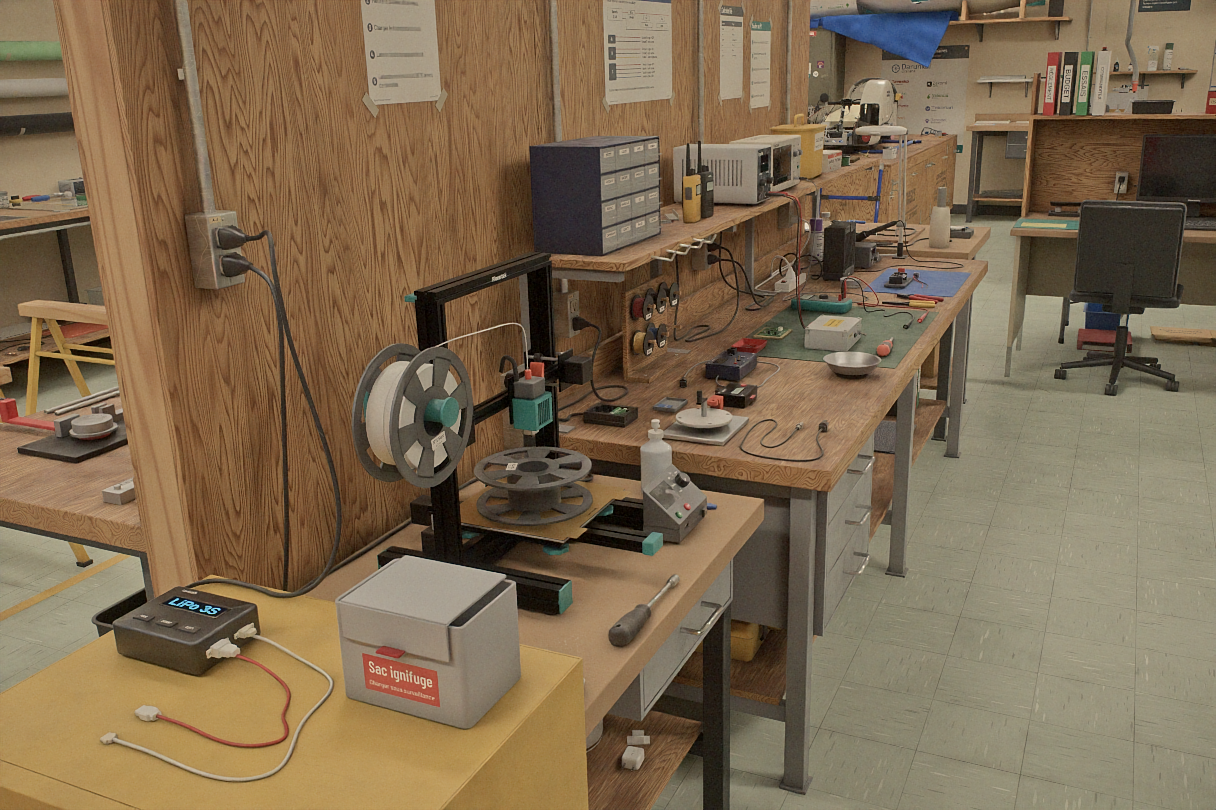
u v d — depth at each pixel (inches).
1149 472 162.28
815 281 151.45
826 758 98.03
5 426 84.65
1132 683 108.39
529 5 90.21
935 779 94.81
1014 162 415.07
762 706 93.20
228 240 59.38
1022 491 156.49
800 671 90.26
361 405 57.98
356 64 71.18
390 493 79.57
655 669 68.75
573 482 70.03
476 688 46.40
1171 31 381.47
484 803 44.43
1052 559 135.30
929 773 95.62
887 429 156.86
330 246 70.71
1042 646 115.56
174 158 58.47
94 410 82.31
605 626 64.92
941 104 419.93
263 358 66.19
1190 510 148.57
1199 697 105.76
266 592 58.63
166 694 49.63
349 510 75.40
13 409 83.74
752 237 141.87
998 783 94.07
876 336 120.55
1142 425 182.63
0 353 211.38
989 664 112.42
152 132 56.99
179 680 50.75
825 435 89.64
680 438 89.04
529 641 63.45
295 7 65.56
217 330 62.56
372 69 72.64
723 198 115.44
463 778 43.23
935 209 168.89
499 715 47.36
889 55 422.87
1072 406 193.33
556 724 49.89
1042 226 203.29
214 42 60.15
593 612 66.61
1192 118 199.38
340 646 48.13
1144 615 121.34
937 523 146.55
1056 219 212.27
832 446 87.07
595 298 107.41
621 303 113.17
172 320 59.50
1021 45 402.69
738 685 94.13
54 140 240.79
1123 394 199.31
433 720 46.94
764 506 89.50
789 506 88.53
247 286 64.35
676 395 101.42
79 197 227.68
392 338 77.83
